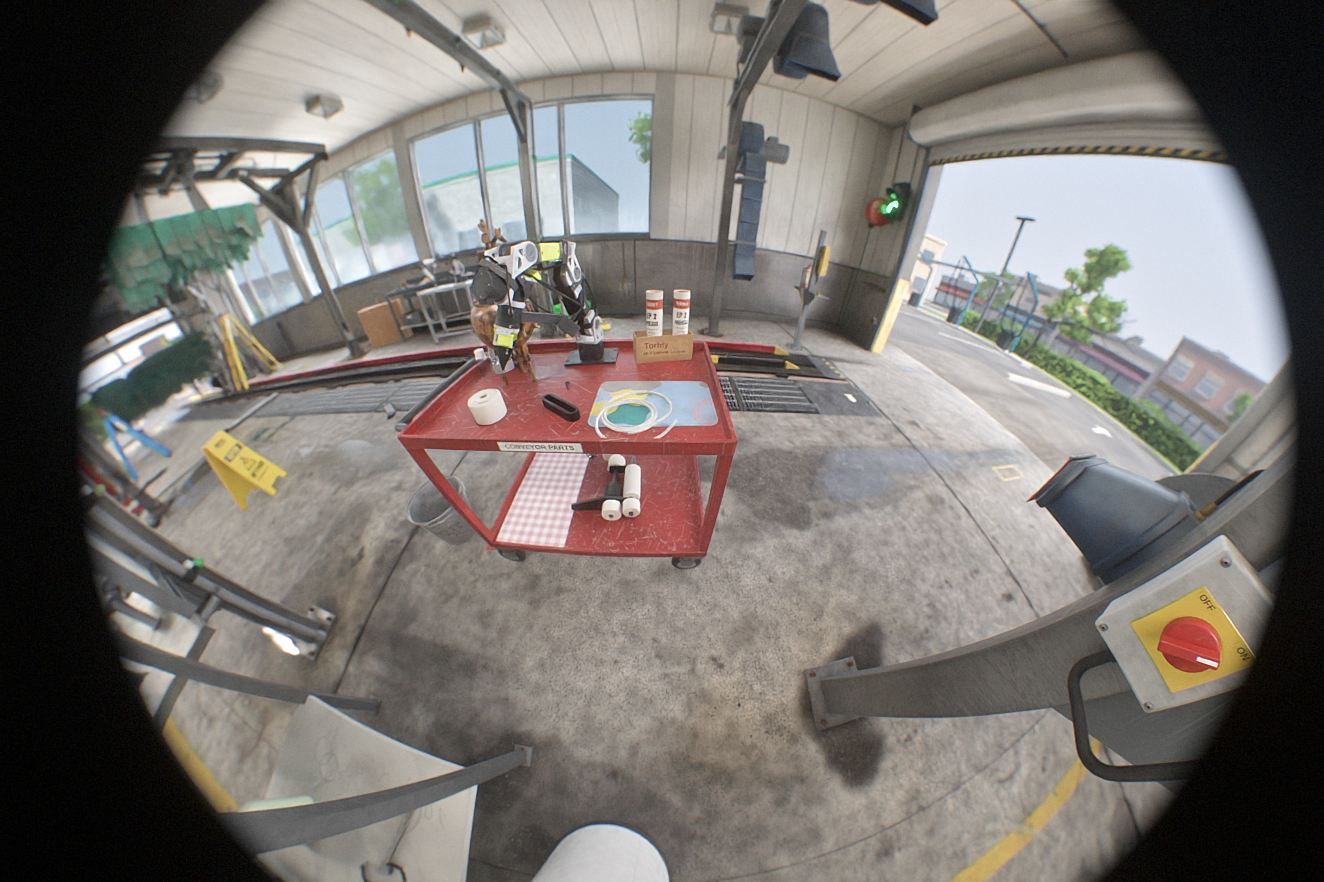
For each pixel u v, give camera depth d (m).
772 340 3.442
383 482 1.167
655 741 0.554
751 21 0.780
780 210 3.140
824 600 0.939
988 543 1.083
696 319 3.977
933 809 0.278
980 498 1.369
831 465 1.586
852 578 1.009
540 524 0.938
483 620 0.767
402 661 0.558
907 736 0.492
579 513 1.000
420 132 1.736
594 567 1.016
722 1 0.805
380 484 1.151
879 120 2.065
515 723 0.528
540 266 0.566
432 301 3.488
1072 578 0.779
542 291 2.870
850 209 3.048
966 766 0.347
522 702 0.584
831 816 0.347
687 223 3.269
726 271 3.768
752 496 1.371
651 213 3.138
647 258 3.580
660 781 0.460
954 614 0.813
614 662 0.741
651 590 0.964
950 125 1.218
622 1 0.795
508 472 1.369
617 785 0.439
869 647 0.770
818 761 0.488
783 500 1.357
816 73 0.930
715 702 0.658
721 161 2.691
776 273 3.791
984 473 1.580
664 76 1.882
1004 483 1.489
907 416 2.171
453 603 0.786
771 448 1.683
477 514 1.130
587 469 1.186
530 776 0.414
